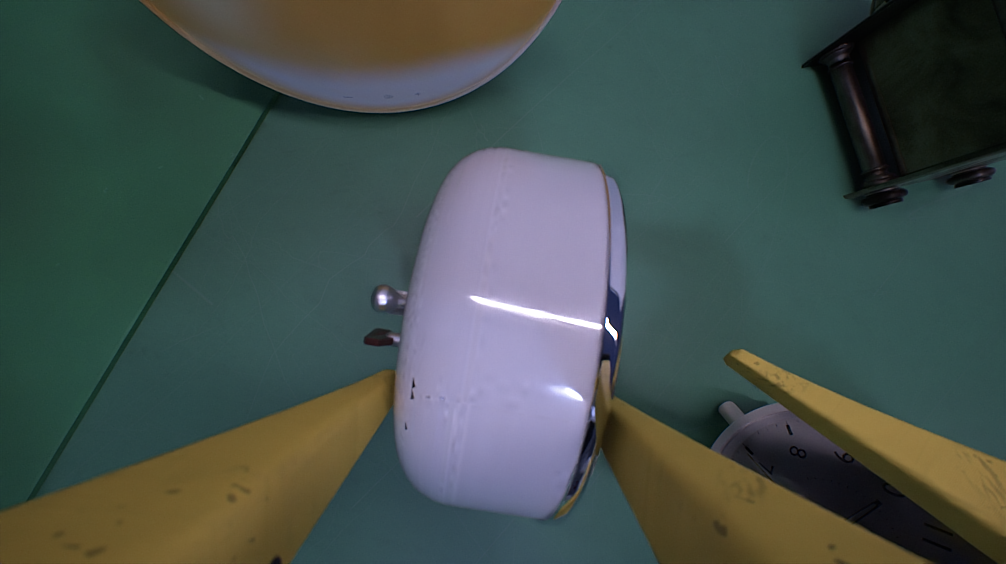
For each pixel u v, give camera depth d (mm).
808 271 248
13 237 183
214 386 192
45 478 177
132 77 198
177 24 154
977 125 204
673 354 228
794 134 258
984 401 256
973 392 256
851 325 248
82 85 195
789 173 254
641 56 248
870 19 222
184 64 203
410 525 197
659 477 62
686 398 226
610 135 238
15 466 173
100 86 196
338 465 70
